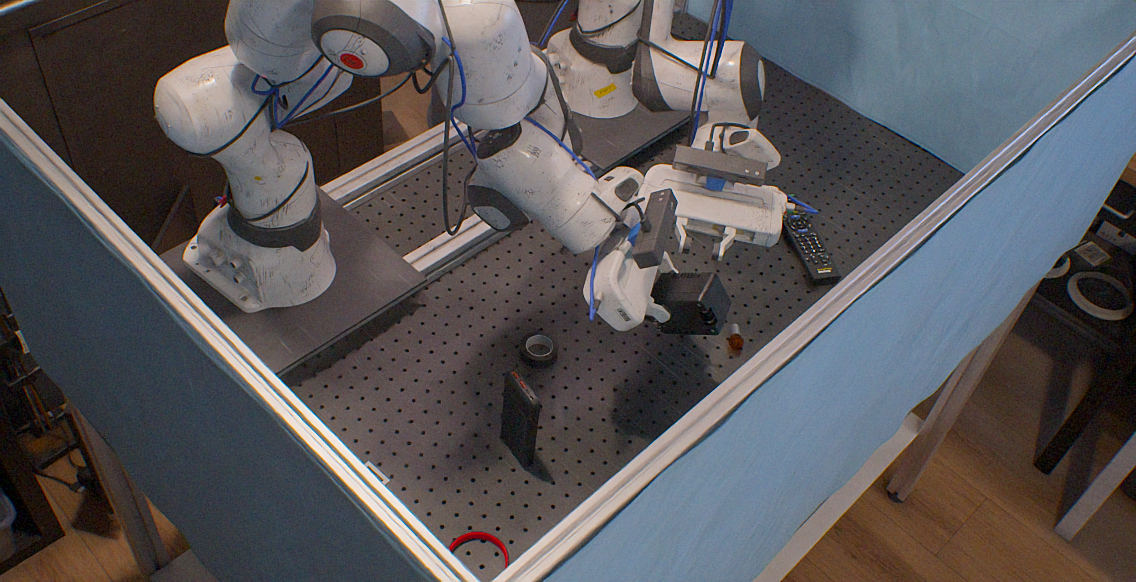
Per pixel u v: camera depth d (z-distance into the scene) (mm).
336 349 1507
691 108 1346
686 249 1405
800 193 1825
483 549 1312
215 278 1506
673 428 775
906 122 1939
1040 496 2433
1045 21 1658
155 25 1987
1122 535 2379
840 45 1960
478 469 1390
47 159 922
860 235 1764
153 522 1792
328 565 847
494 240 1675
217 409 844
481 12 1037
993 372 2680
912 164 1906
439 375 1491
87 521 2192
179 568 1888
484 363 1512
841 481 1395
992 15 1718
